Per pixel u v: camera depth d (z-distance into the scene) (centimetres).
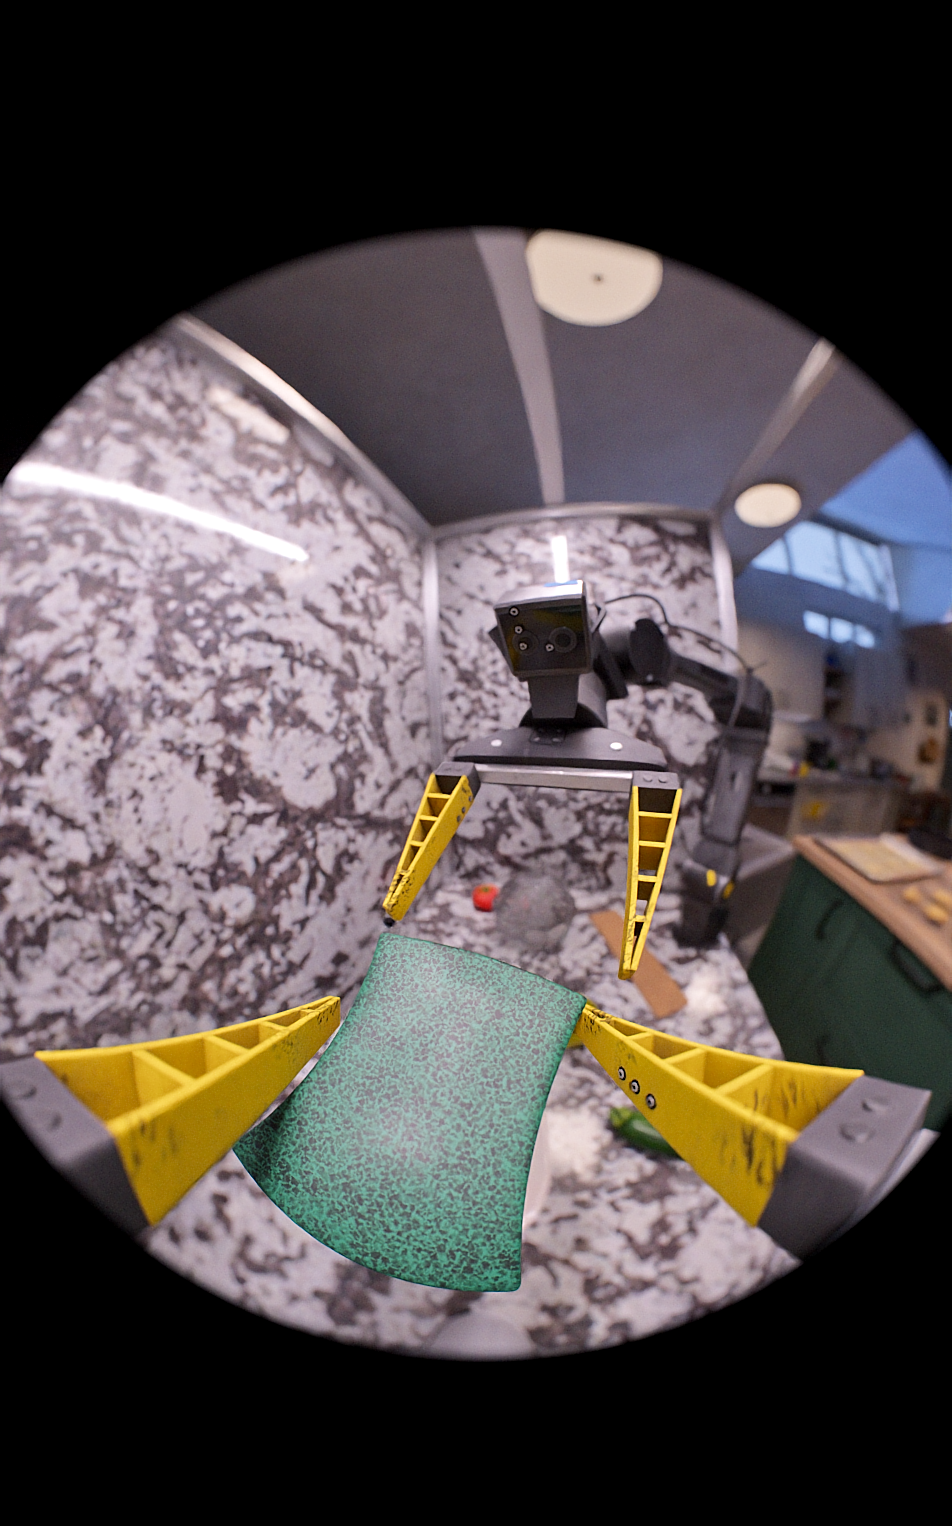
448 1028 6.2
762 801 160.5
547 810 57.7
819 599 137.2
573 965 40.6
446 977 7.6
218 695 18.1
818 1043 33.1
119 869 10.6
